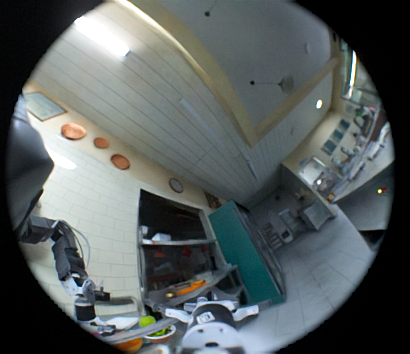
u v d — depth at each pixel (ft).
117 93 3.184
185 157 6.830
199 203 7.104
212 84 3.763
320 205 6.583
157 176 5.500
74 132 2.294
